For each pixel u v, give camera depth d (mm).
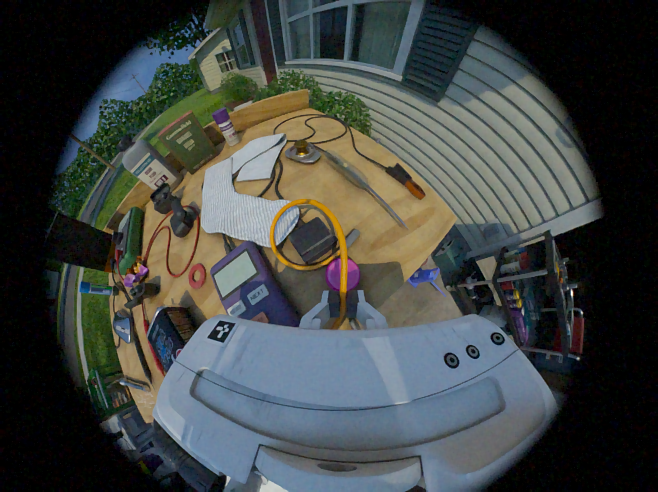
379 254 166
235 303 126
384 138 1087
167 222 180
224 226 161
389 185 199
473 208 757
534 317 338
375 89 729
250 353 53
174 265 156
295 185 195
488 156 443
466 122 425
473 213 777
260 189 194
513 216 467
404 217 182
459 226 967
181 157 168
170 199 168
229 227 163
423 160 921
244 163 203
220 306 144
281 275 157
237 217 171
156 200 152
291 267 154
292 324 123
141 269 142
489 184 540
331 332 66
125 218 144
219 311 142
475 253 908
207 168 218
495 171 454
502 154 352
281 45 687
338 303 99
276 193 183
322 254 163
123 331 94
